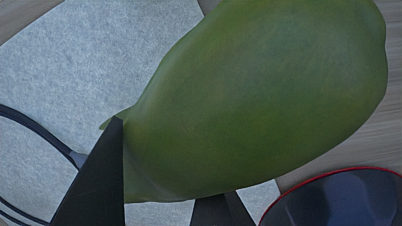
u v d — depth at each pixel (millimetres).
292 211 187
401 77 147
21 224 257
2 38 152
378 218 162
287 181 198
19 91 169
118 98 166
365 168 181
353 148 178
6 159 207
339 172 182
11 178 221
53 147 193
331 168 188
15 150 200
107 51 150
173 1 133
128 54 150
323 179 183
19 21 146
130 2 135
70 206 82
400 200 172
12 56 155
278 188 202
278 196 201
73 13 139
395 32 133
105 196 95
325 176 184
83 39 147
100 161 106
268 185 196
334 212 170
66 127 182
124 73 157
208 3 136
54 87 165
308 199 183
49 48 151
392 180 176
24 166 209
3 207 251
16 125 185
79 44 149
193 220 154
